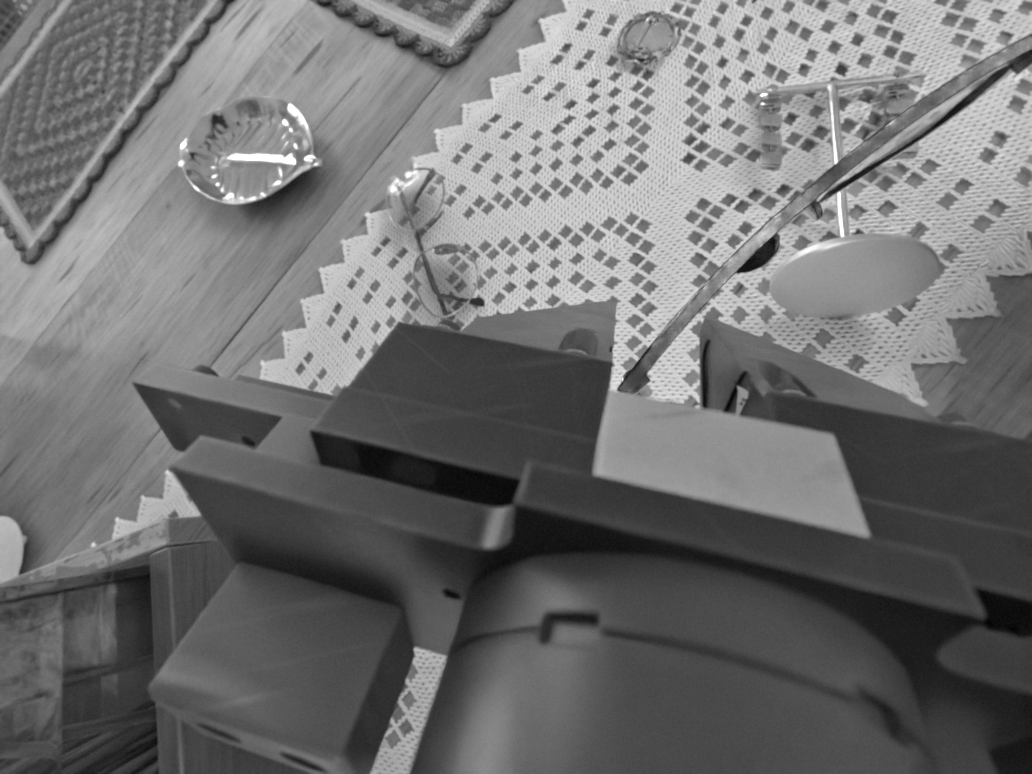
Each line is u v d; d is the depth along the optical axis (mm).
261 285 398
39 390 455
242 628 71
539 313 120
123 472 398
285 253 398
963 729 56
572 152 333
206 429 95
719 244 287
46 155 540
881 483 68
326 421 70
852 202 270
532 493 50
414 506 61
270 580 77
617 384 287
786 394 81
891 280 223
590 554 52
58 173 526
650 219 304
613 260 309
